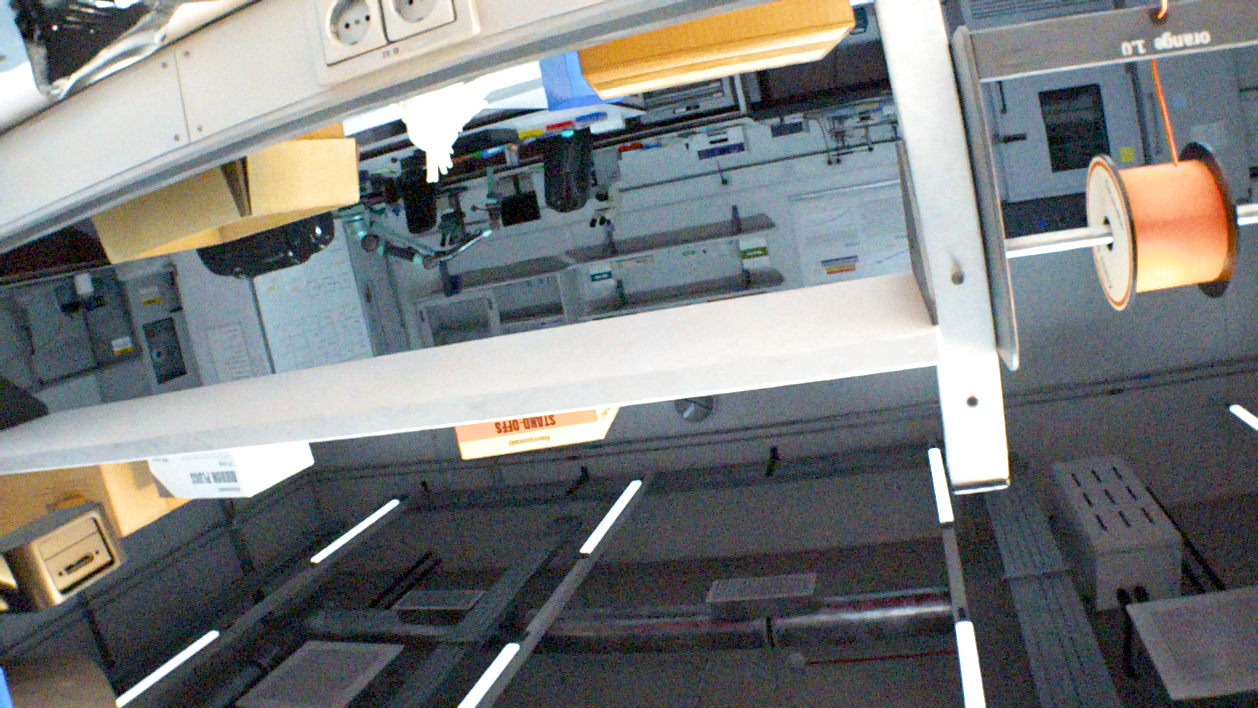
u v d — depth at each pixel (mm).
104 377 4982
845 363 446
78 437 702
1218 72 3850
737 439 5836
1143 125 4097
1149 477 5060
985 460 537
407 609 4842
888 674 4144
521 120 2804
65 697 235
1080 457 5176
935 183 507
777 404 5698
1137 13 398
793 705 4077
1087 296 4944
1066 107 4513
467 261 6109
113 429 704
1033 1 3994
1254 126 4368
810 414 5648
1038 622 3276
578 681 4742
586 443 6172
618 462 6134
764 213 5429
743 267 5541
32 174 696
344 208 3176
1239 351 4706
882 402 5489
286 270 3453
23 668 235
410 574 6479
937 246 516
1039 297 5039
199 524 5703
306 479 6973
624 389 485
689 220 5580
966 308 519
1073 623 3188
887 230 5226
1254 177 4434
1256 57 4281
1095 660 2895
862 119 4733
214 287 3264
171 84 622
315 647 4209
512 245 5980
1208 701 2412
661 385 478
